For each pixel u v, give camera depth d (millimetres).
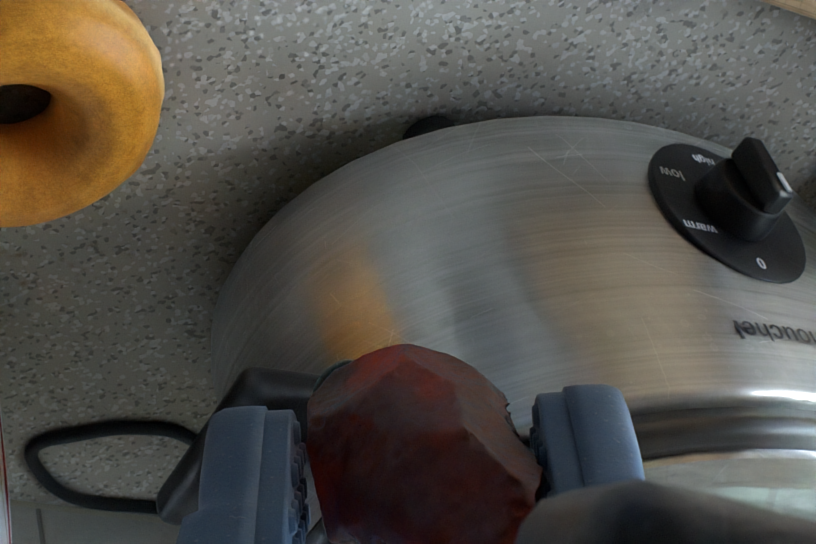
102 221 583
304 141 575
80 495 711
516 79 574
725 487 484
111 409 672
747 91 607
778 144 636
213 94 547
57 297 610
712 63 591
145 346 644
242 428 181
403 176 547
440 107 577
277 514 167
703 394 483
